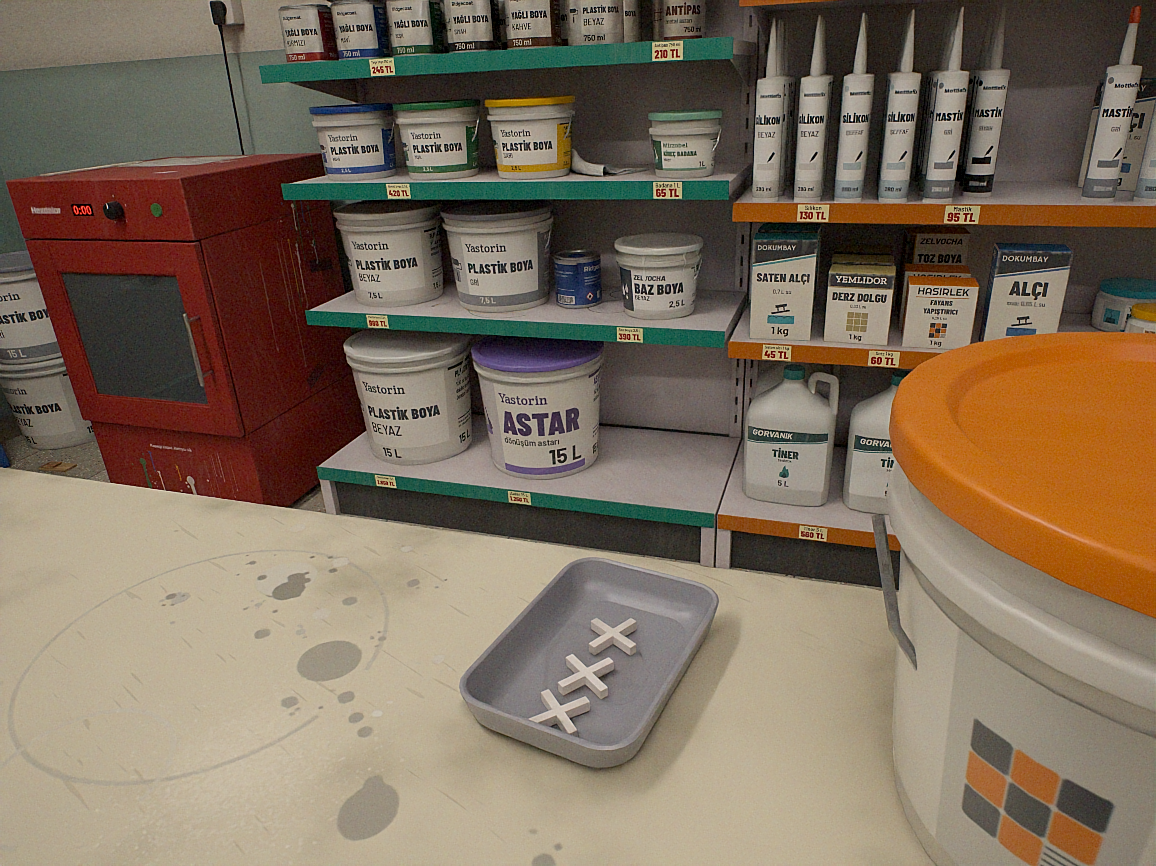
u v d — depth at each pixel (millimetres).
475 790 312
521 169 1638
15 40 2283
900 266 1717
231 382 1828
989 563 210
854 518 1655
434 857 286
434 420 1934
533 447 1833
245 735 344
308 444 2116
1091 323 1596
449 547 476
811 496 1692
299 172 1981
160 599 439
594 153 1873
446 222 1779
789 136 1643
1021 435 240
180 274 1730
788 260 1532
